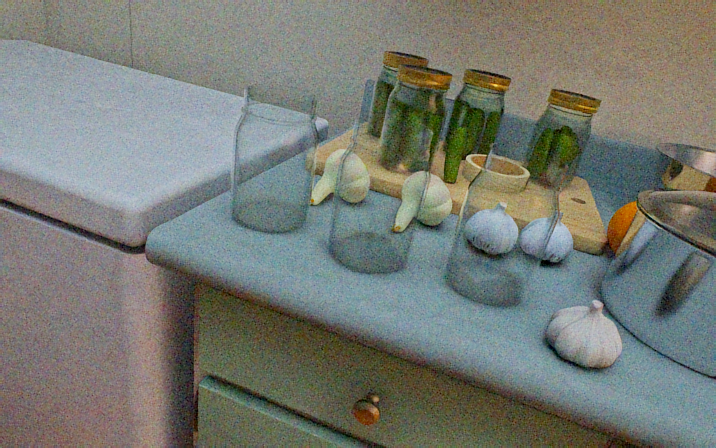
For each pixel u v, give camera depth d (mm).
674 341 384
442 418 442
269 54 948
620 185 807
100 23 1052
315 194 537
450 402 432
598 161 805
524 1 765
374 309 382
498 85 682
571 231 559
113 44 1063
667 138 773
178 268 425
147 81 889
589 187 814
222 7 942
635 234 421
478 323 390
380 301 393
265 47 945
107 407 608
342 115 947
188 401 679
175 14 982
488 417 424
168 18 991
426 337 368
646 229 406
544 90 807
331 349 455
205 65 1006
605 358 349
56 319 569
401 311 385
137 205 458
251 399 540
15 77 757
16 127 567
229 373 519
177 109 757
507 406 412
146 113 709
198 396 555
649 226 402
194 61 1011
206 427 574
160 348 568
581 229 571
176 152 587
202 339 512
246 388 549
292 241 458
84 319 550
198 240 427
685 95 742
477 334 375
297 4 890
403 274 440
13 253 546
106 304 525
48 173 477
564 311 376
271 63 954
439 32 826
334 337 447
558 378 347
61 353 595
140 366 559
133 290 507
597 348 345
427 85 581
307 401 495
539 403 353
